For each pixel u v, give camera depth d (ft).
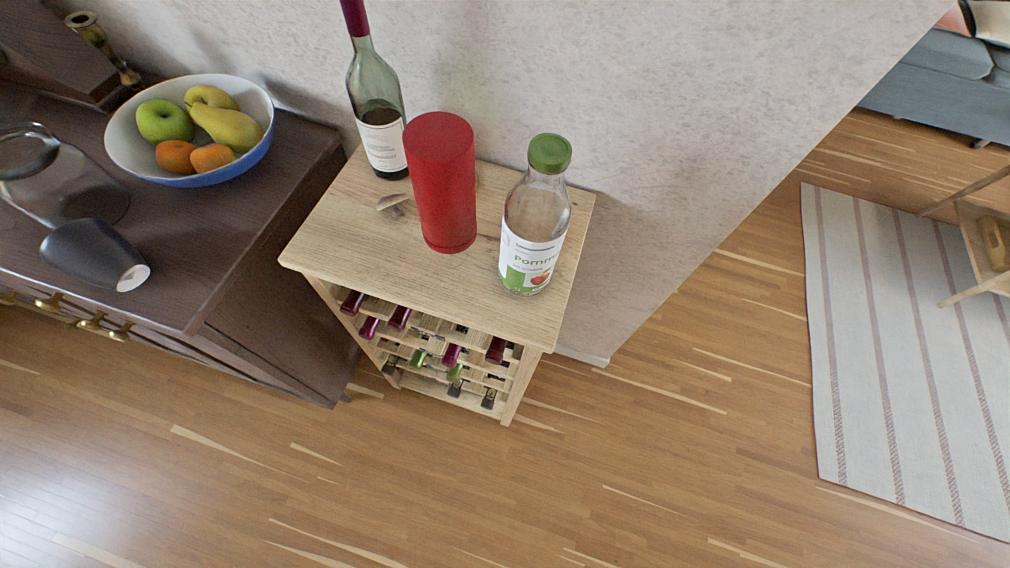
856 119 7.571
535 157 1.278
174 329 1.901
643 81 1.783
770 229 6.107
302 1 1.963
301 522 3.872
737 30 1.510
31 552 3.606
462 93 2.133
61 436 4.056
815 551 4.102
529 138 2.252
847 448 4.611
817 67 1.533
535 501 4.116
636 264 2.940
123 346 4.525
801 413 4.779
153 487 3.912
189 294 1.988
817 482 4.422
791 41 1.487
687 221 2.420
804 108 1.672
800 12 1.407
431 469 4.180
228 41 2.325
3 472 3.873
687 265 2.771
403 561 3.790
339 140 2.628
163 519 3.797
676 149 2.023
